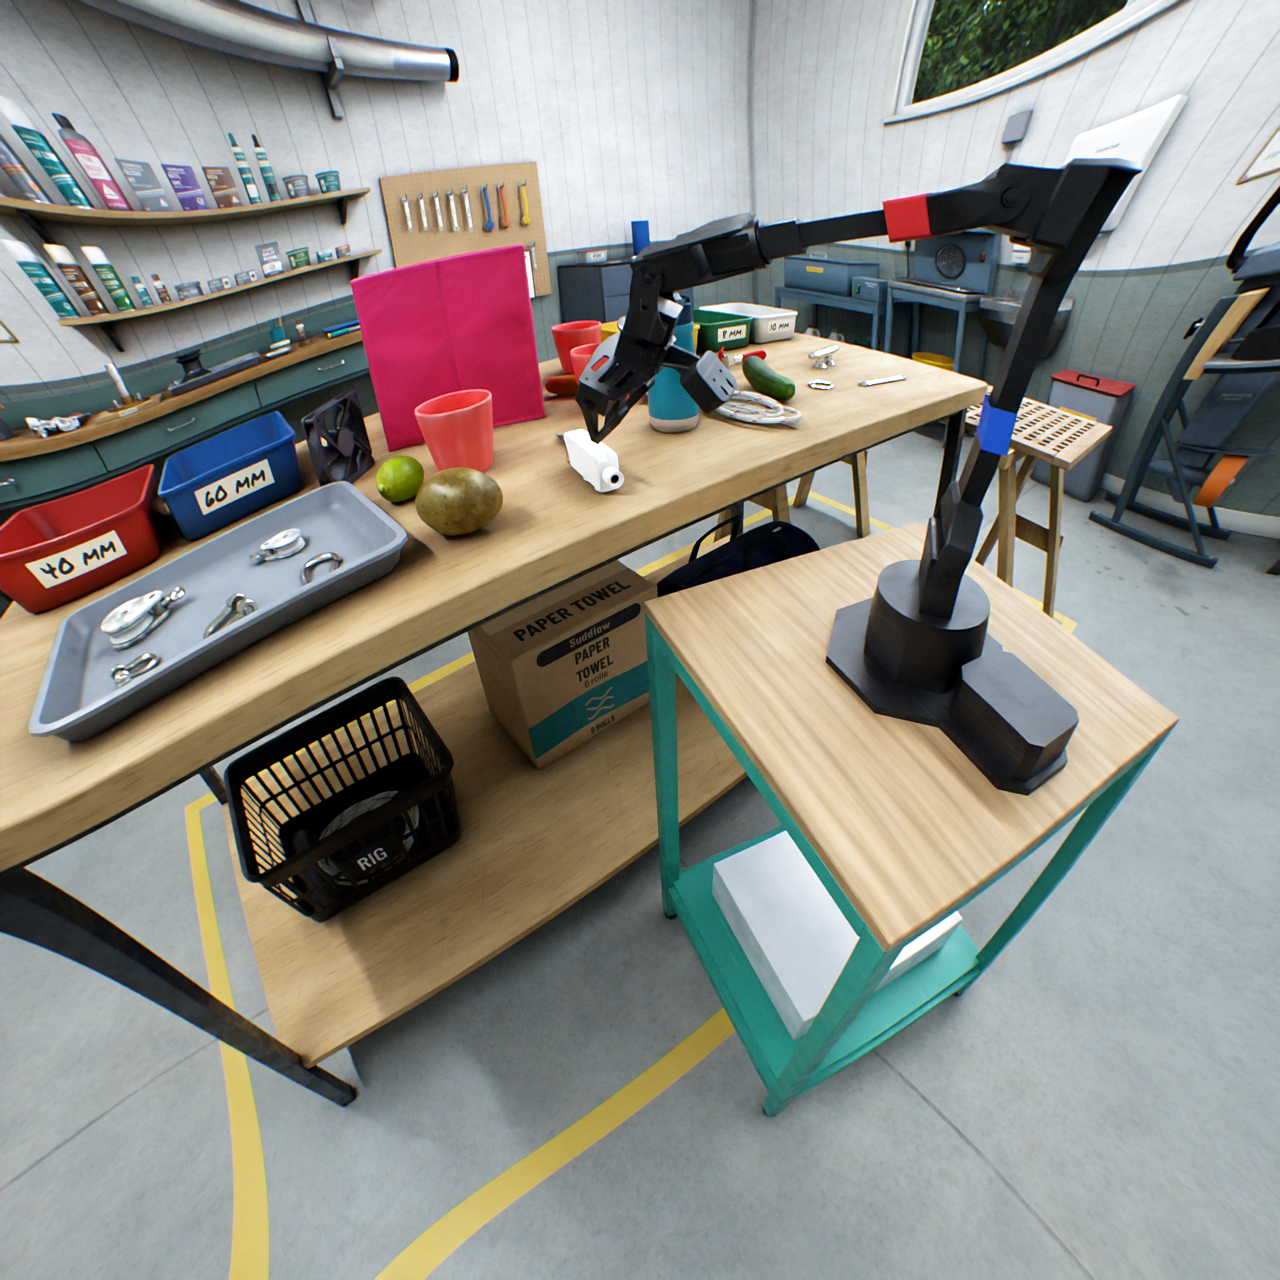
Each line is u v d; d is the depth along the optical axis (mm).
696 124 3085
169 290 2014
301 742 1086
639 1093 904
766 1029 847
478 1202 765
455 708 1412
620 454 783
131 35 1724
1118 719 500
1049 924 1020
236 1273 719
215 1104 876
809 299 3254
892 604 542
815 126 2961
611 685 1265
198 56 1800
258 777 1049
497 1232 733
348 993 878
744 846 1122
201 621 556
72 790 382
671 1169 796
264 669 485
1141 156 1951
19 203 1625
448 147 2400
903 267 3045
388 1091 910
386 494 701
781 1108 809
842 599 695
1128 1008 869
